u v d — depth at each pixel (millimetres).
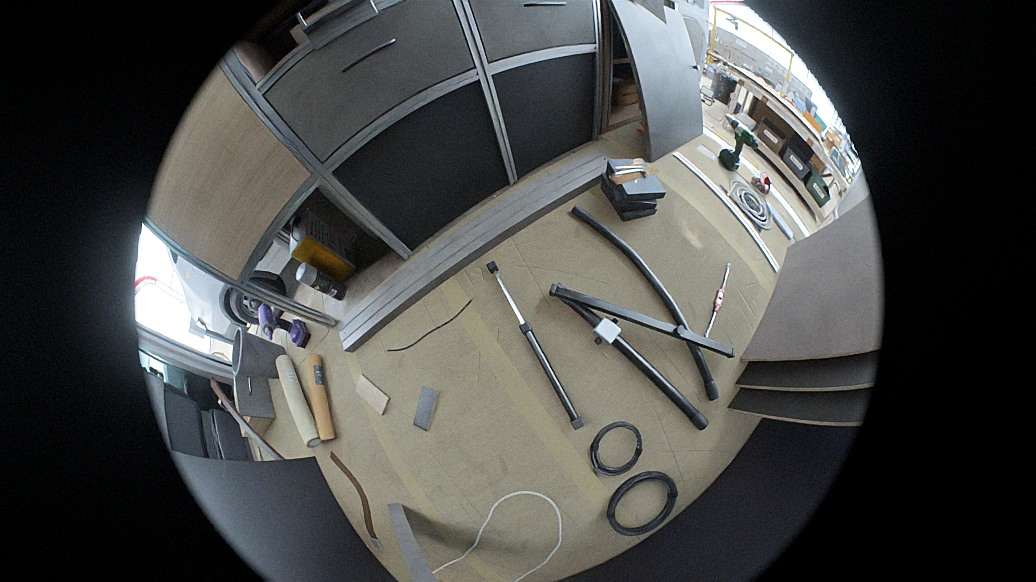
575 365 493
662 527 284
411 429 506
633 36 295
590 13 248
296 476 370
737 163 539
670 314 482
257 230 283
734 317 431
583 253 580
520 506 395
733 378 383
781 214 463
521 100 470
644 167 524
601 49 374
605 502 361
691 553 138
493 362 530
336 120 265
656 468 364
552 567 300
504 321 559
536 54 350
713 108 1649
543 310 550
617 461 396
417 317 609
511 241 632
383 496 441
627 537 302
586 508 365
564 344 513
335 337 651
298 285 1753
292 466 385
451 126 444
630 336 488
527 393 492
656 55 352
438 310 604
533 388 493
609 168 559
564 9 233
